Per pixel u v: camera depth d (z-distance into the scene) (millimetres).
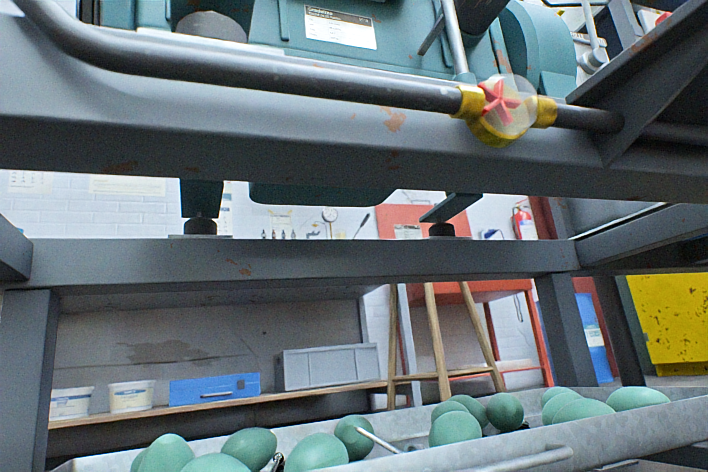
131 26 479
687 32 358
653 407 491
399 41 622
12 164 316
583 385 945
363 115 356
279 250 797
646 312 2874
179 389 1929
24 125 274
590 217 1064
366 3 623
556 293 1002
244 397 2022
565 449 398
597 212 1046
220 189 724
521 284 2719
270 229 2864
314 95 315
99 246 697
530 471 418
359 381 2195
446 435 486
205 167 351
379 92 326
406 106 341
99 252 695
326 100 348
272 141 324
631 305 3450
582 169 439
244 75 291
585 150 437
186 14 378
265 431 581
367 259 853
